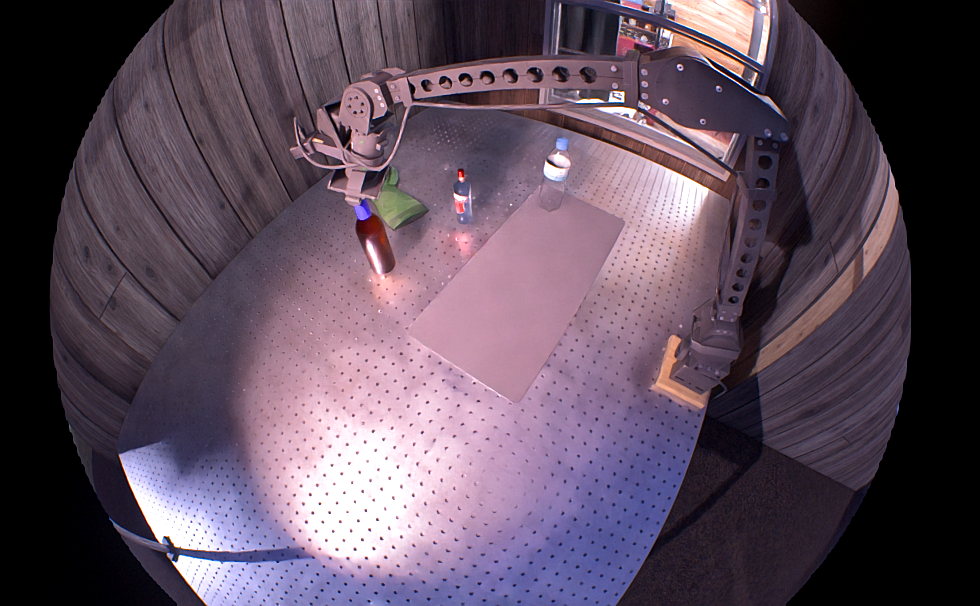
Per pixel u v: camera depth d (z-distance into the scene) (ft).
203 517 1.289
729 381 3.748
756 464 3.767
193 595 1.887
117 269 1.449
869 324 1.375
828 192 2.103
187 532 1.155
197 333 2.097
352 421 1.775
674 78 0.618
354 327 2.124
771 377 2.928
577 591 1.200
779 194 2.863
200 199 2.125
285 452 1.642
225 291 2.330
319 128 1.425
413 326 2.110
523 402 1.835
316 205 2.863
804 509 2.847
